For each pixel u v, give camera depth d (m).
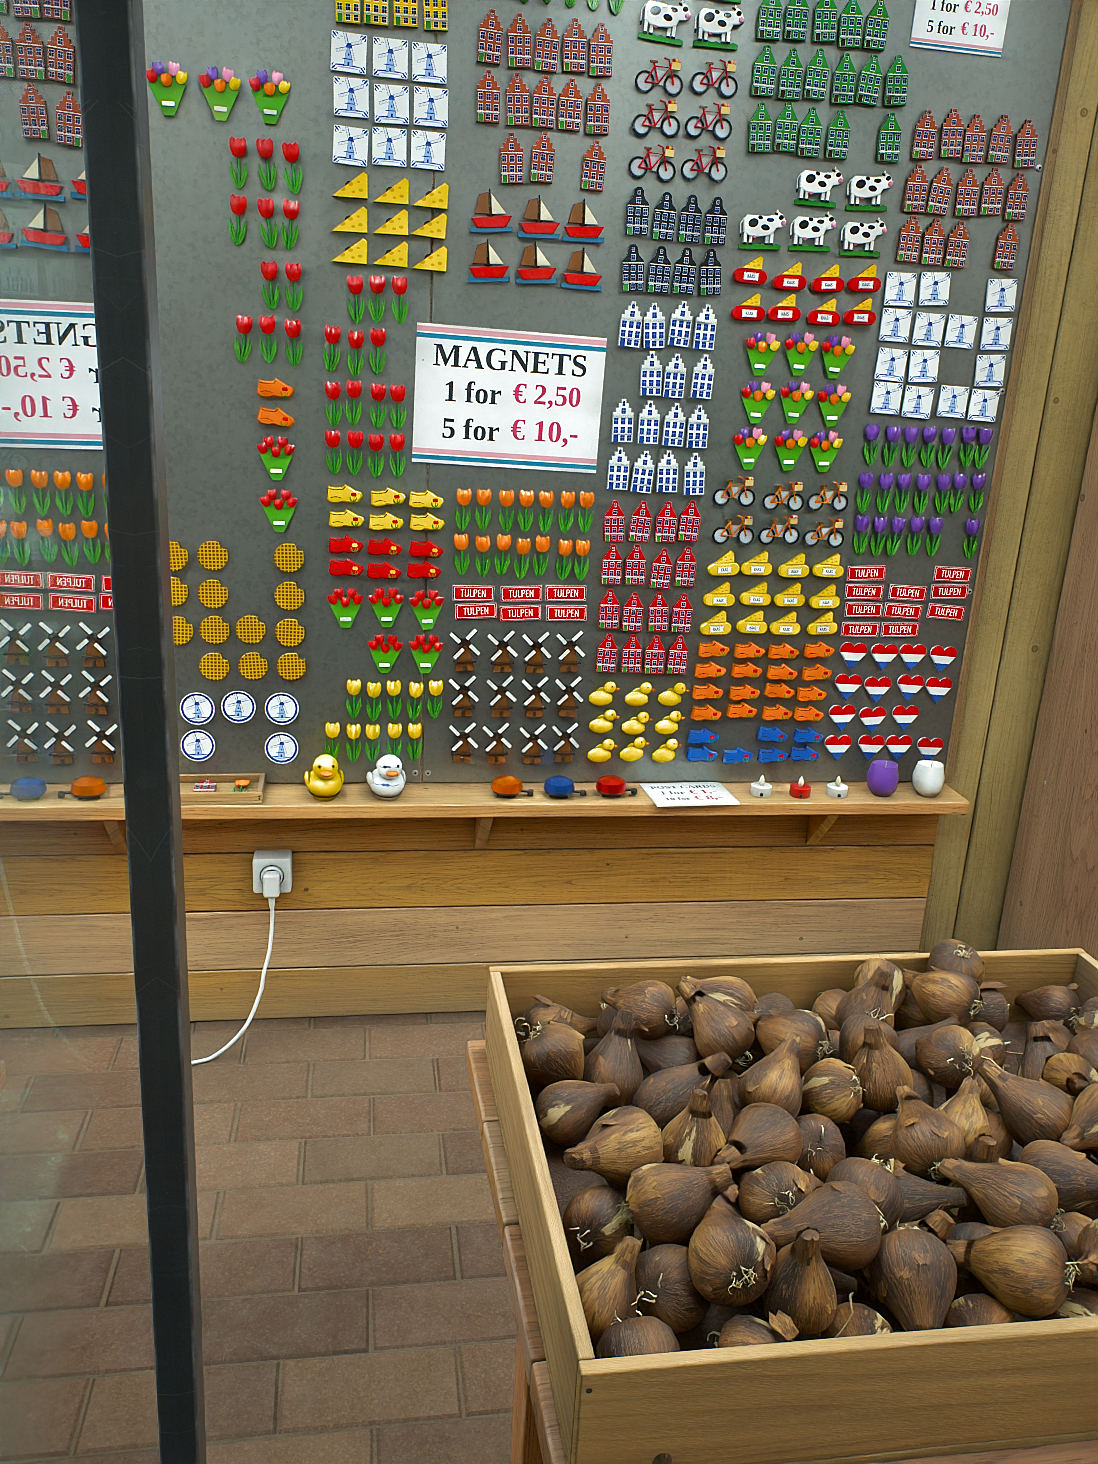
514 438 1.897
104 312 0.449
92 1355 1.413
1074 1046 0.875
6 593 1.852
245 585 1.905
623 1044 0.849
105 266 0.444
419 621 1.960
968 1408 0.613
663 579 2.000
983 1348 0.602
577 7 1.729
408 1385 1.394
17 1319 1.459
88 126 0.430
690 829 2.152
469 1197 1.710
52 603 1.861
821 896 2.237
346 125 1.728
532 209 1.795
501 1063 0.858
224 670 1.933
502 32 1.714
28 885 1.992
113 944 2.047
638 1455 0.586
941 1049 0.840
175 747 0.519
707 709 2.081
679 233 1.836
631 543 1.982
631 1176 0.700
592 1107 0.805
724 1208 0.668
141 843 0.514
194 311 1.772
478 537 1.930
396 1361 1.426
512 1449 1.063
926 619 2.107
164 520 0.488
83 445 1.804
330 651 1.958
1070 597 2.109
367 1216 1.664
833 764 2.166
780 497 1.992
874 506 2.028
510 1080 0.810
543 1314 0.673
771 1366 0.583
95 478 0.466
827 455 1.982
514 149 1.764
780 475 1.986
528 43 1.725
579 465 1.926
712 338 1.891
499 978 0.922
